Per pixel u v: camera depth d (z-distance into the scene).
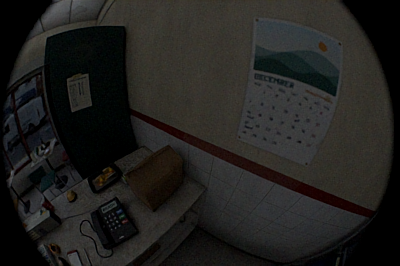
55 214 0.209
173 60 0.460
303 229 0.344
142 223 0.427
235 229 0.702
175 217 0.484
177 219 0.476
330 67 0.145
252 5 0.191
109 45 0.534
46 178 0.670
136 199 0.537
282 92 0.276
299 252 0.380
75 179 1.334
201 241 0.996
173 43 0.420
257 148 0.397
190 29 0.349
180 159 0.581
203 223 0.977
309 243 0.317
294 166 0.325
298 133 0.284
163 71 0.520
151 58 0.533
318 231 0.274
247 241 0.689
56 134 1.183
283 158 0.345
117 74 0.701
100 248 0.240
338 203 0.199
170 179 0.533
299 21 0.139
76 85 0.465
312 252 0.293
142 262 0.429
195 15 0.307
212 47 0.342
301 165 0.306
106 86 0.667
